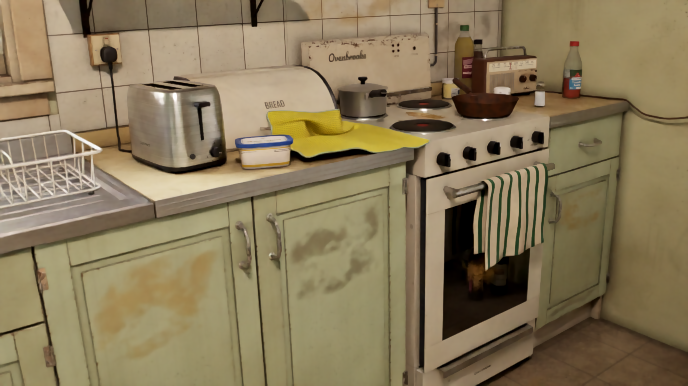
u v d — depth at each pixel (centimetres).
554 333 248.6
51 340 124.4
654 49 222.5
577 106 223.7
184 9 187.6
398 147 167.6
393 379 188.3
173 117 146.3
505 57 244.2
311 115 181.5
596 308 259.8
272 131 171.2
